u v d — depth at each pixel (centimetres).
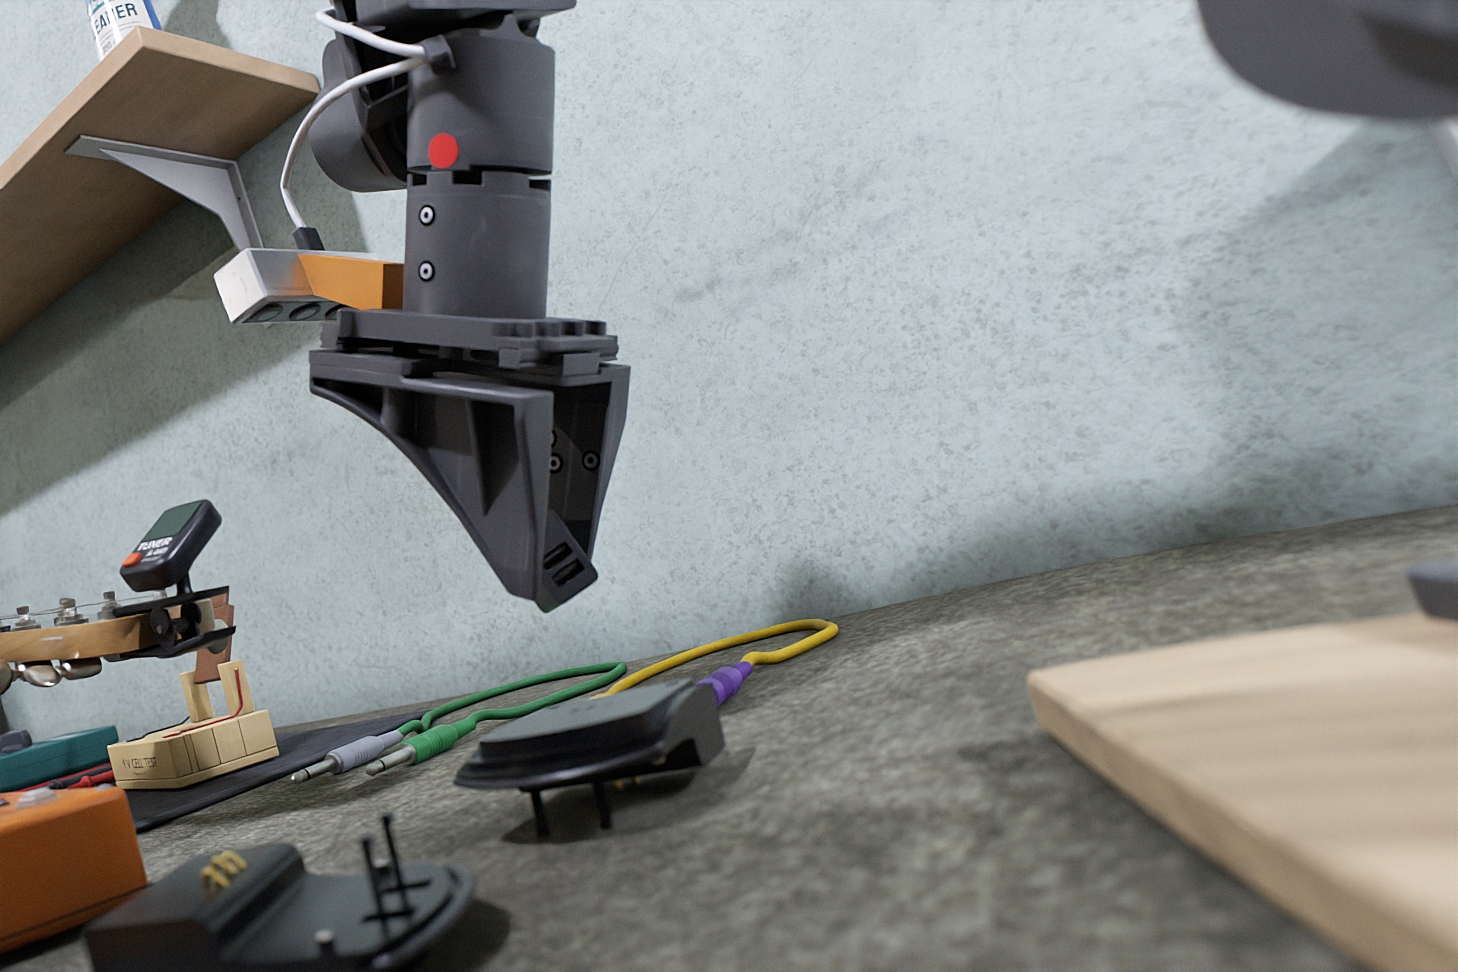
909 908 15.0
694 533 58.0
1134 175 38.4
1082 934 12.4
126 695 105.8
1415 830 10.0
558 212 62.7
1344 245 34.2
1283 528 36.1
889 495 48.4
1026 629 32.0
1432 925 8.6
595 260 61.1
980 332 43.9
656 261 57.9
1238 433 36.8
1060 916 13.0
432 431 37.8
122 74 68.0
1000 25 41.4
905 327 46.8
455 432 37.0
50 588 114.7
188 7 87.1
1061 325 41.1
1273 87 12.7
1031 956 12.3
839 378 49.9
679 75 54.7
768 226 52.0
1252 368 36.3
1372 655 15.6
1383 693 13.9
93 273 102.5
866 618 46.8
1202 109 36.6
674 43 54.5
